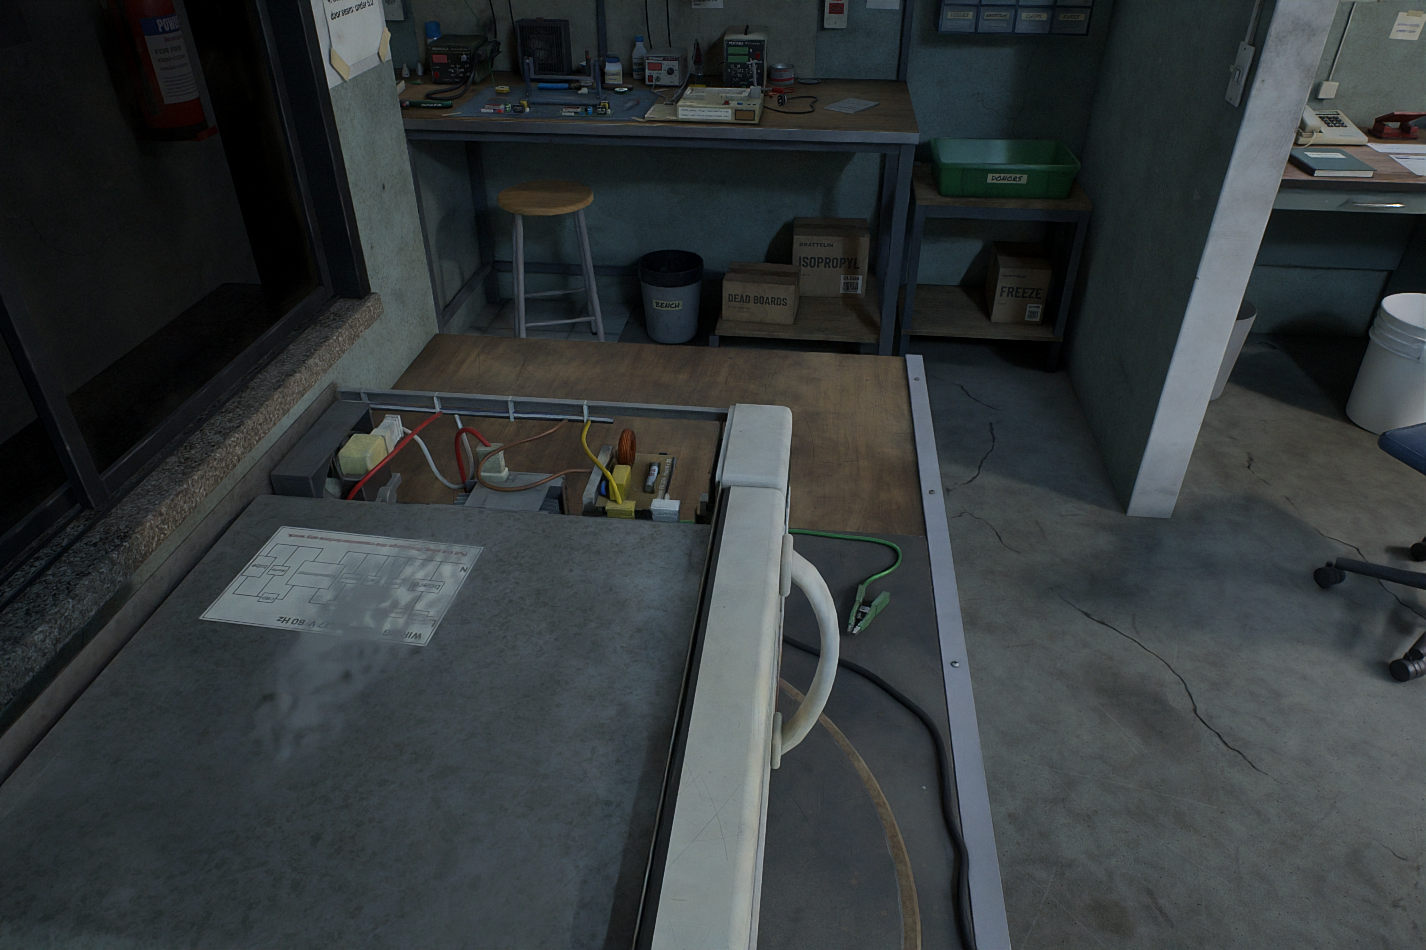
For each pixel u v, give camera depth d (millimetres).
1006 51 3163
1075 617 2287
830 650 638
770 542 557
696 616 511
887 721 844
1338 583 2367
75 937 371
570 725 458
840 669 896
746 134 2740
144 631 512
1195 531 2568
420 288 1444
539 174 3570
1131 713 2038
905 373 1395
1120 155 2877
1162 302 2454
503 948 366
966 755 812
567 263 3717
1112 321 2854
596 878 391
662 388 1359
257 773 435
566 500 740
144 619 528
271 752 445
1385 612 2301
